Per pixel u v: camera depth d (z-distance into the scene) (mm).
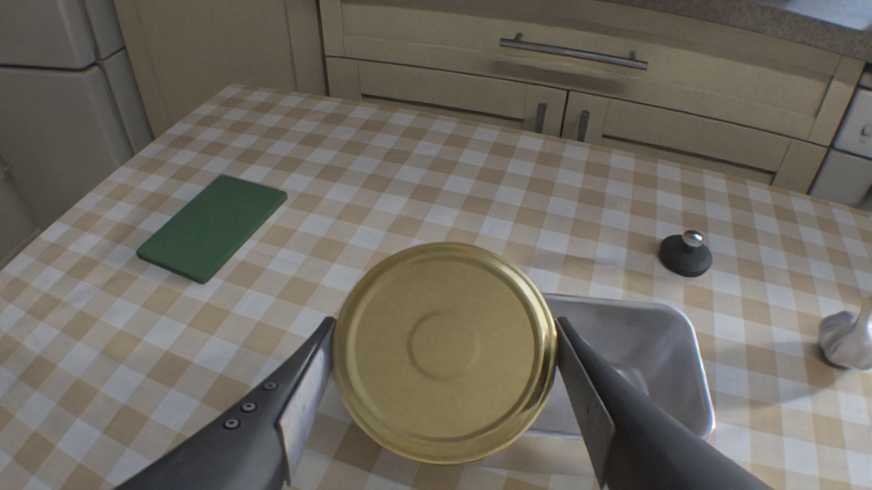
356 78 851
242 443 100
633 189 595
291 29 862
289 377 130
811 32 536
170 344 430
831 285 474
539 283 485
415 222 551
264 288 481
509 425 145
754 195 589
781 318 445
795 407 373
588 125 769
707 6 570
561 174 617
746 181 611
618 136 763
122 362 414
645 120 731
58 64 971
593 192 590
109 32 1000
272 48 909
